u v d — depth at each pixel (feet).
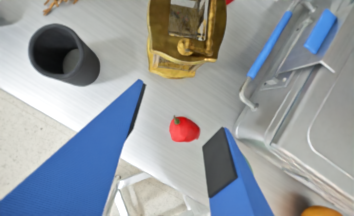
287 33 1.155
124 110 0.224
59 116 0.953
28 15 0.929
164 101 1.037
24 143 3.571
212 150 0.340
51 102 0.947
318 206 1.089
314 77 0.714
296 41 0.934
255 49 1.122
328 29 0.742
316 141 0.701
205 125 1.074
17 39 0.922
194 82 1.063
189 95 1.059
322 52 0.708
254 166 1.123
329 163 0.711
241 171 0.273
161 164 1.036
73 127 0.964
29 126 3.583
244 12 1.110
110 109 0.212
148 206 3.943
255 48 1.122
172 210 4.024
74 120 0.965
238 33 1.104
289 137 0.683
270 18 1.137
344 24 0.699
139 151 1.017
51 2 0.946
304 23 0.952
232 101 1.099
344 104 0.720
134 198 3.898
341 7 0.821
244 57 1.111
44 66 0.760
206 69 1.074
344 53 0.700
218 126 1.086
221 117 1.089
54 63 0.861
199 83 1.068
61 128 3.673
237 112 1.105
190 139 1.011
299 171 0.805
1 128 3.509
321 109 0.699
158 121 1.032
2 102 3.510
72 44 0.896
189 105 1.059
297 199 1.170
